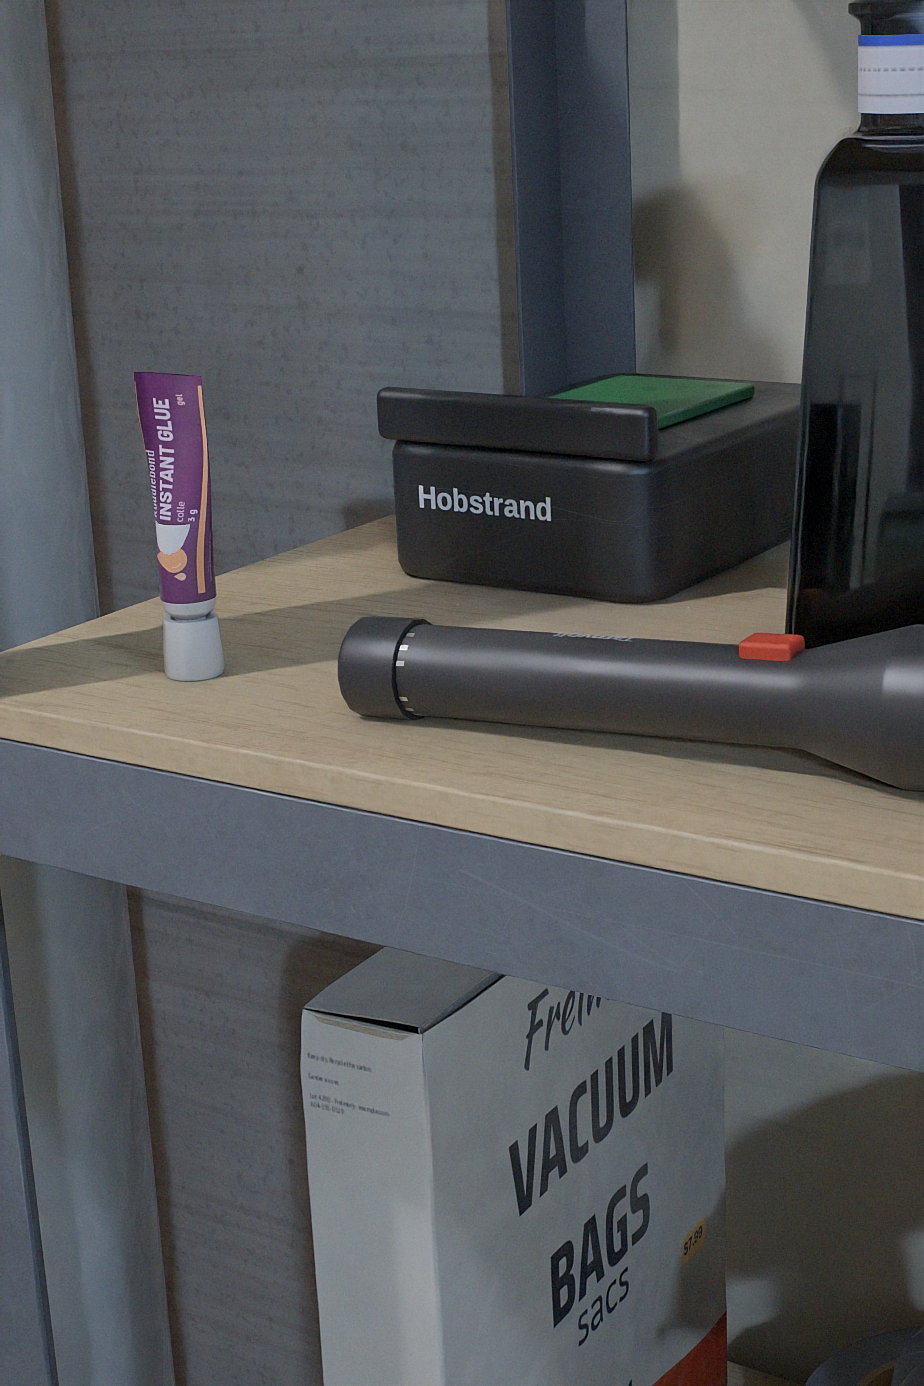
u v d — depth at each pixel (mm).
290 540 936
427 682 513
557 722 502
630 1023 735
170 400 551
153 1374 856
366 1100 637
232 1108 1048
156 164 923
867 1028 437
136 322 952
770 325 790
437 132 842
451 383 869
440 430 634
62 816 552
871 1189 862
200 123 905
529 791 478
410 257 864
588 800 471
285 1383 1079
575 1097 705
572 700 494
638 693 486
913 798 463
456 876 486
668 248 804
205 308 929
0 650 709
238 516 949
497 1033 657
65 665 586
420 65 839
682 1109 780
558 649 498
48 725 547
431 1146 631
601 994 472
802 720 466
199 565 559
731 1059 883
